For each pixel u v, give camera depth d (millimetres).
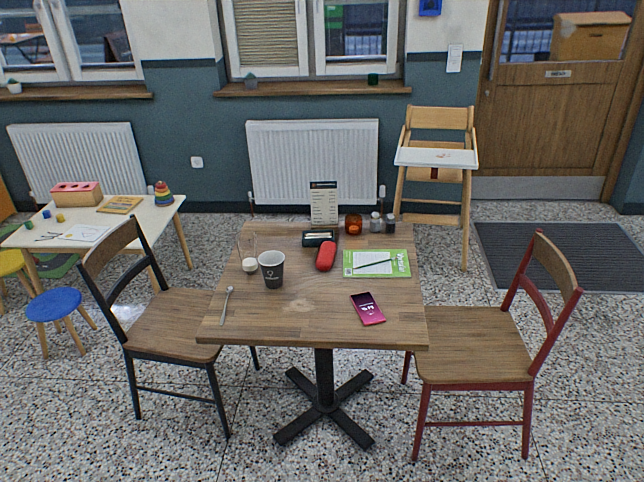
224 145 3366
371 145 3163
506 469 1838
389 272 1672
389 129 3197
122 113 3305
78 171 3469
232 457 1932
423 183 3386
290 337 1431
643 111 3107
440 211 3488
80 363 2406
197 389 2233
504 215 3447
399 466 1868
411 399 2132
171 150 3423
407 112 2872
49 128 3304
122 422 2097
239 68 3207
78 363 2407
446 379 1636
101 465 1928
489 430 1983
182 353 1794
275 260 1648
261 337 1437
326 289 1617
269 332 1453
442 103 3073
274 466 1891
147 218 2610
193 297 2073
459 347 1757
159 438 2021
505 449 1908
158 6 2911
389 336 1416
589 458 1861
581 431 1961
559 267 1592
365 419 2055
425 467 1860
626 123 3213
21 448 2010
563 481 1789
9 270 2640
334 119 3158
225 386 2241
